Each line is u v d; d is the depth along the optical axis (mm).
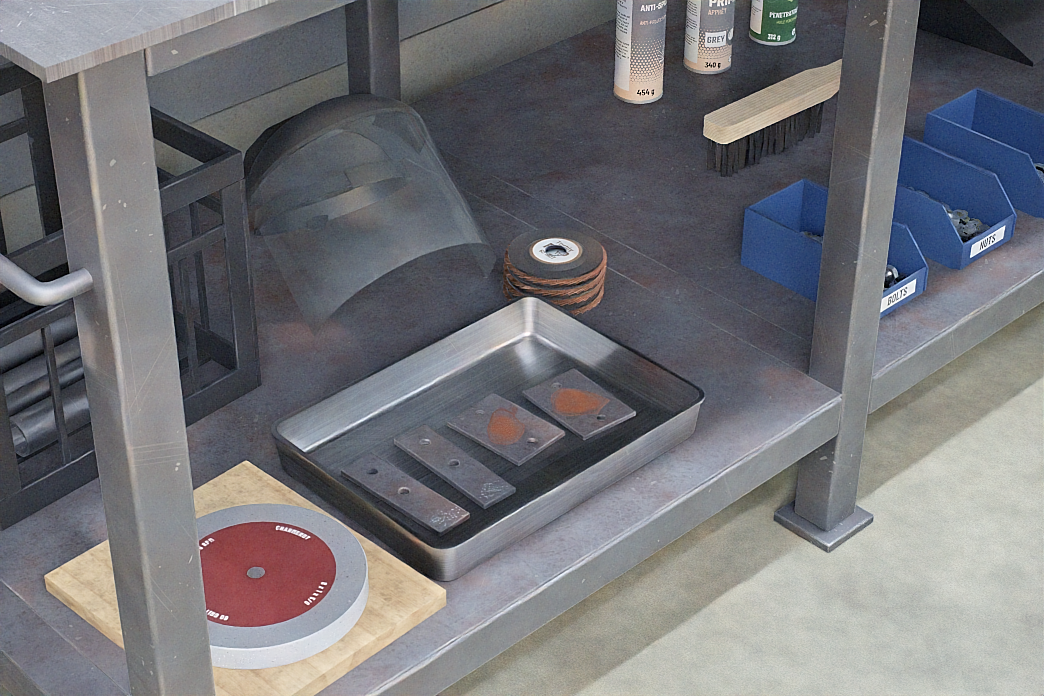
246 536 1821
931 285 2262
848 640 2065
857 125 1922
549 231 2258
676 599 2117
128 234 1307
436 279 2267
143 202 1304
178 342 2158
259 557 1797
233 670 1711
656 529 1932
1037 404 2413
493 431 2012
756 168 2485
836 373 2079
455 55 2990
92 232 1297
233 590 1759
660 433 1968
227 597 1752
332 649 1734
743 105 2464
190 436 2018
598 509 1924
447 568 1818
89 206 1285
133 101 1263
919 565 2165
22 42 1172
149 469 1411
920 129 2573
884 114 1906
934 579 2146
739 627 2081
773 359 2137
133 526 1435
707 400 2074
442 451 1983
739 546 2189
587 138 2548
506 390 2082
